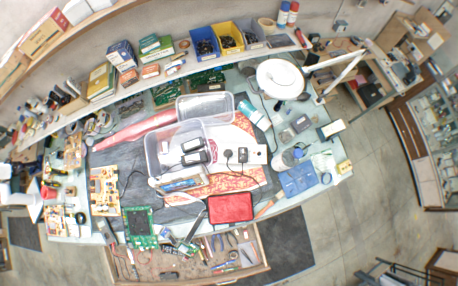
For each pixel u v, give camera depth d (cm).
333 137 73.3
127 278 67.0
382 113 146.8
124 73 67.8
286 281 105.9
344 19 74.8
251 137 80.0
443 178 63.9
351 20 75.2
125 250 73.9
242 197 66.1
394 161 123.3
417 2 42.8
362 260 94.3
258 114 77.0
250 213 63.5
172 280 65.8
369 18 71.4
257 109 86.5
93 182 80.3
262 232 128.8
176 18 64.0
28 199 77.3
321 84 118.6
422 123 91.6
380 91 124.4
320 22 78.1
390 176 119.0
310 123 75.8
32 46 33.1
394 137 132.8
